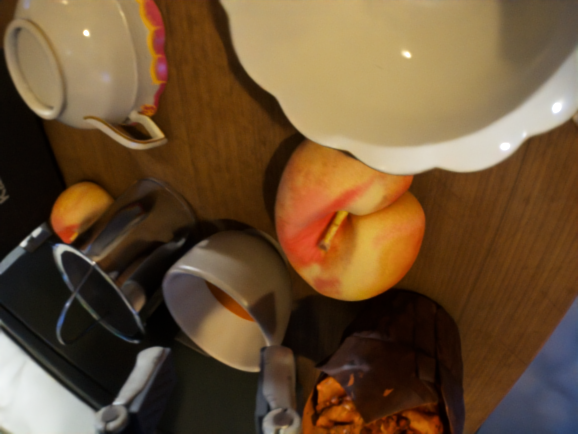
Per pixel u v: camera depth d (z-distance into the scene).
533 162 0.129
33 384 0.295
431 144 0.102
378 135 0.109
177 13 0.163
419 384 0.151
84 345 0.293
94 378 0.272
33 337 0.297
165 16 0.167
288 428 0.102
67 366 0.278
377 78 0.119
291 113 0.110
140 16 0.161
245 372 0.276
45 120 0.270
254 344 0.220
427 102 0.111
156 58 0.177
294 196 0.138
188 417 0.251
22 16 0.147
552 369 0.272
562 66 0.074
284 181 0.144
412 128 0.108
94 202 0.263
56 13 0.142
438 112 0.107
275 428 0.102
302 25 0.115
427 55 0.114
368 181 0.129
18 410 0.276
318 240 0.160
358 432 0.154
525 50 0.089
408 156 0.104
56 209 0.259
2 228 0.255
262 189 0.205
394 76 0.118
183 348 0.292
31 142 0.263
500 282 0.167
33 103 0.174
